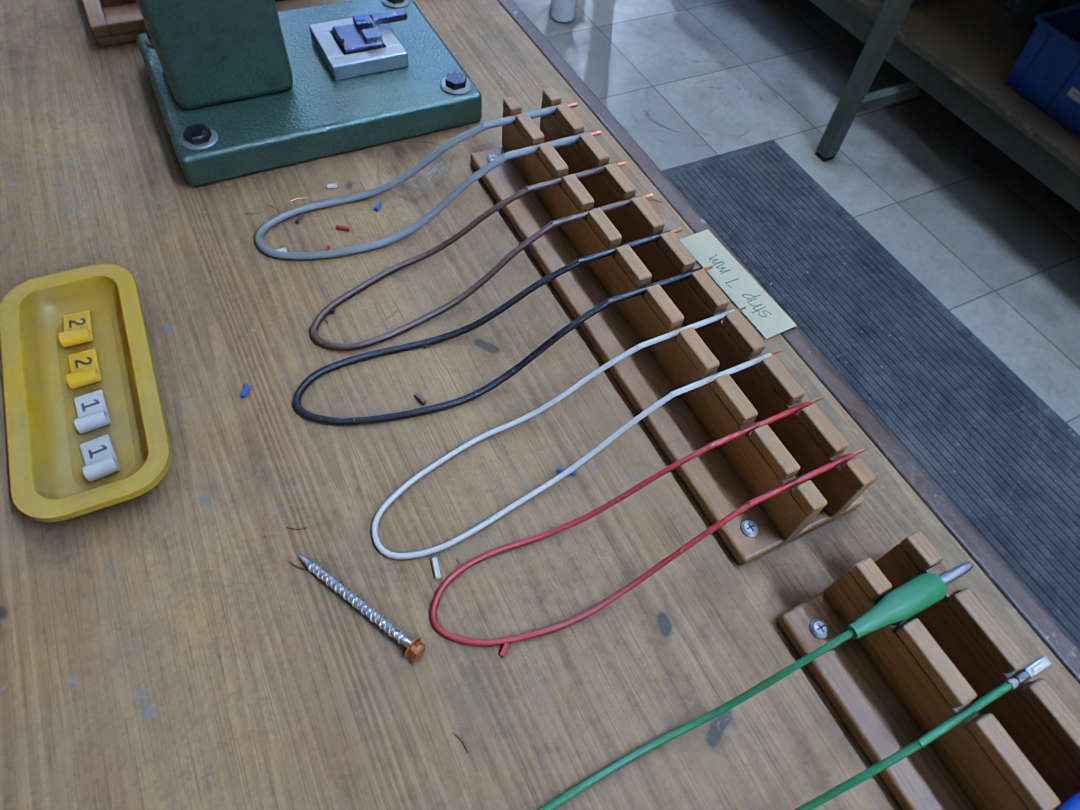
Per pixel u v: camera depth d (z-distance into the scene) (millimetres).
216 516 307
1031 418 1434
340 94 446
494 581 300
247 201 417
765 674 287
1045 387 1489
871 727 271
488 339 373
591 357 372
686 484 330
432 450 333
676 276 358
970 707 251
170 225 401
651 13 2227
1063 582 1238
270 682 271
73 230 393
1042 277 1679
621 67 2043
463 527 313
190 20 385
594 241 380
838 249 1673
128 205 407
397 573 299
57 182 413
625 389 356
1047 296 1644
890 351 1508
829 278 1618
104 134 440
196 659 274
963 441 1391
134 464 315
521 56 525
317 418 334
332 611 288
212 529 303
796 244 1674
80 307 359
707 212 1713
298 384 348
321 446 330
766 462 304
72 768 251
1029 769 236
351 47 453
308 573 296
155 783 250
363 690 272
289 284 384
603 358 367
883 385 1453
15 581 285
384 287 388
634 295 350
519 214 417
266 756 257
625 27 2168
